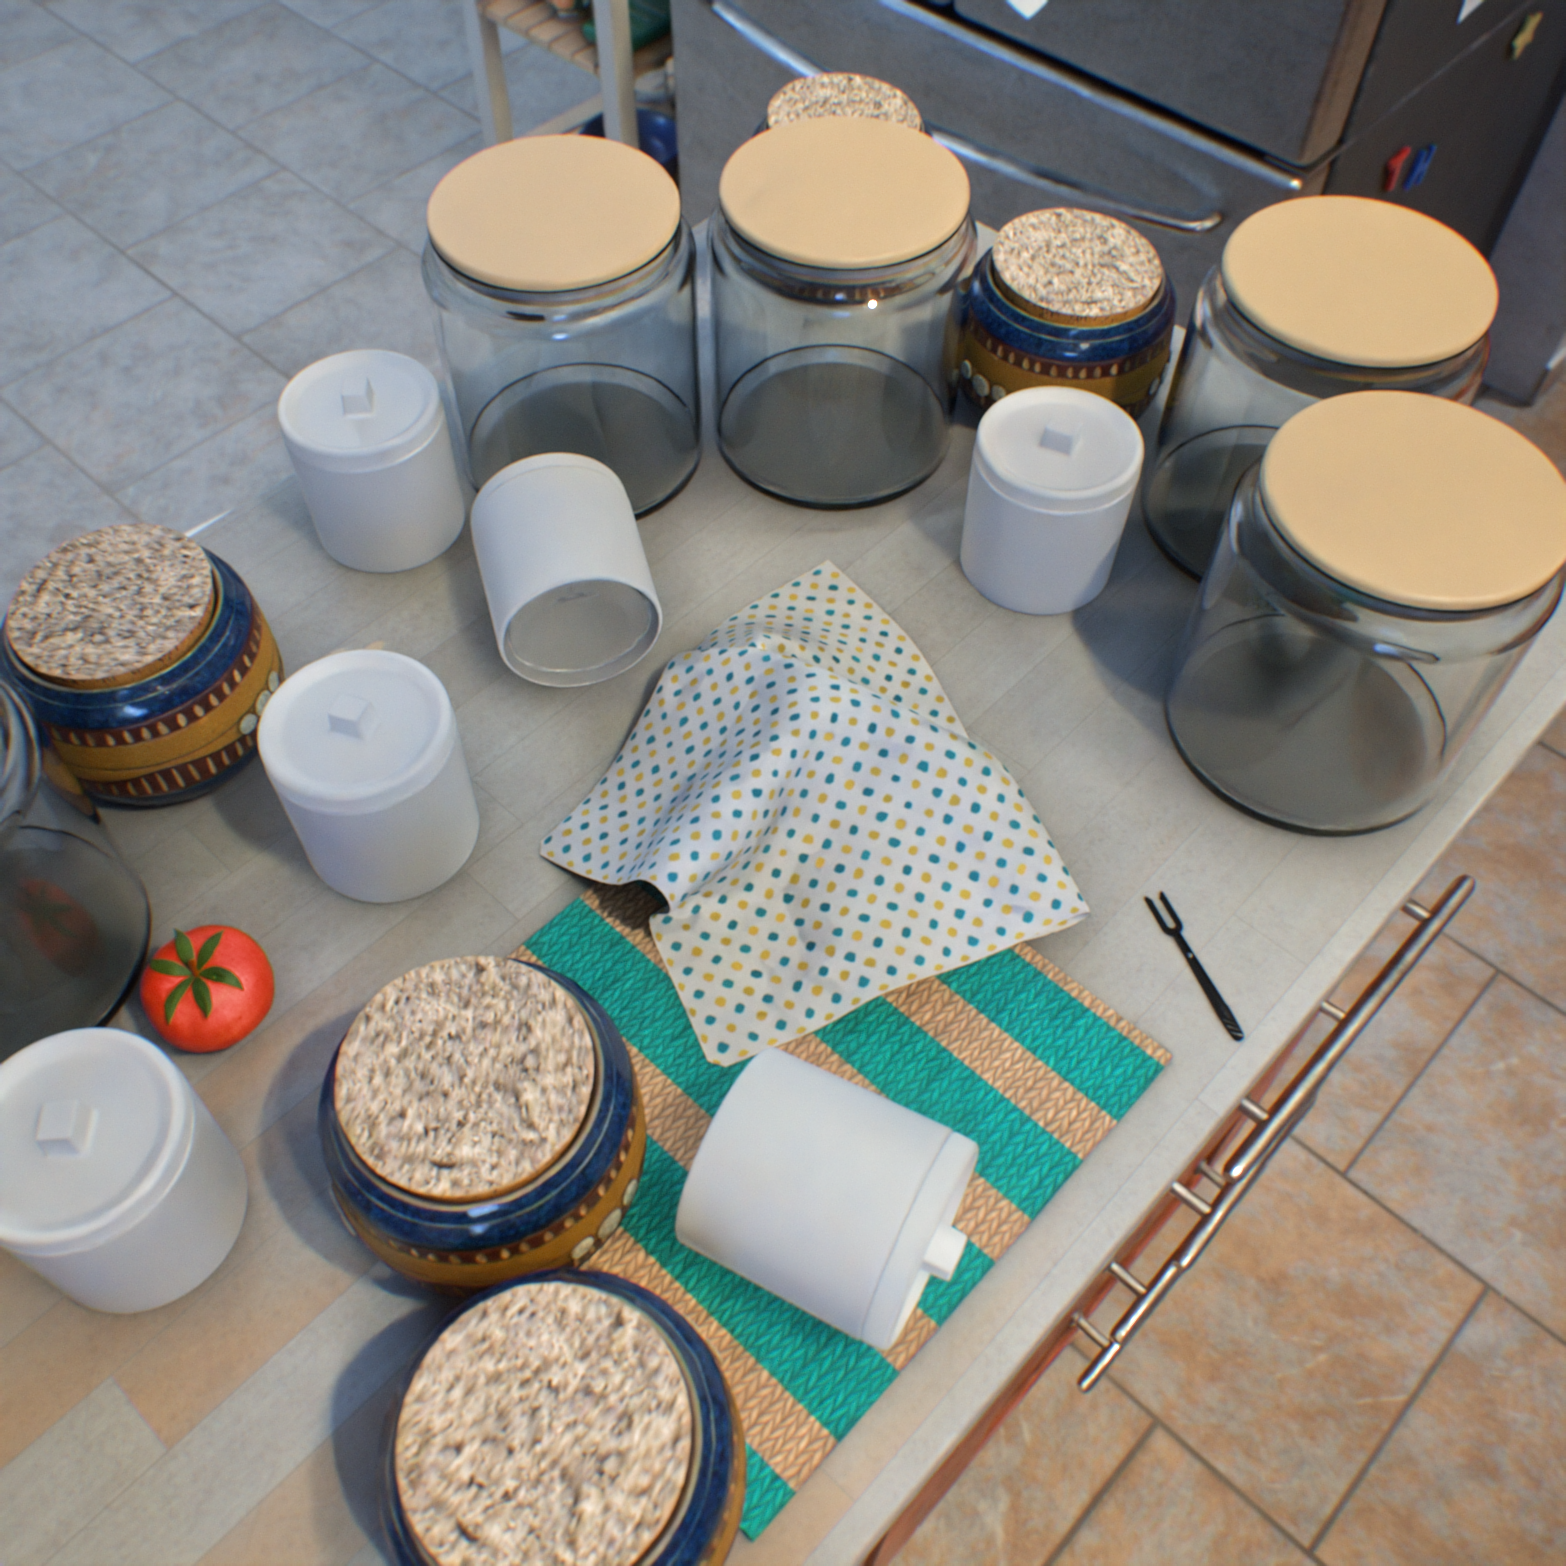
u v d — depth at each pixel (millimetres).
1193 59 1492
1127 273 878
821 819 744
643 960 726
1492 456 679
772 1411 605
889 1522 592
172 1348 625
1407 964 844
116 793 755
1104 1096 683
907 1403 610
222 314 2480
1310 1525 1411
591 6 2234
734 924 735
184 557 745
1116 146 1617
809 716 726
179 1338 627
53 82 2900
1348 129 1508
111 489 2240
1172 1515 1417
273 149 2760
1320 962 727
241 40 2986
